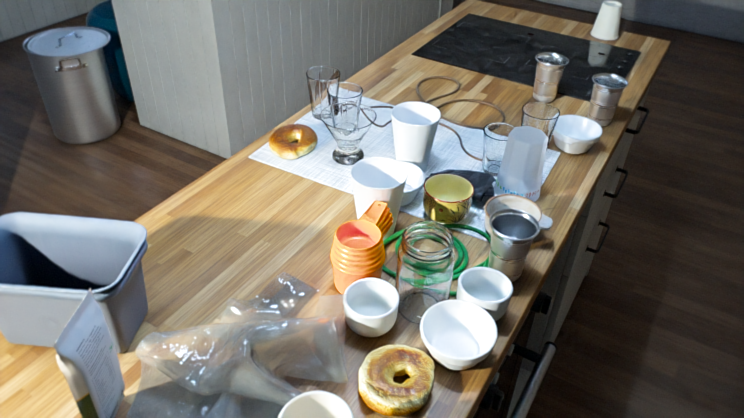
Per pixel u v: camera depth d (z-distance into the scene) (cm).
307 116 132.8
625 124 134.9
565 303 179.1
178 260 95.1
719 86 366.7
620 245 244.5
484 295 89.5
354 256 84.1
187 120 286.5
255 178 113.6
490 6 194.5
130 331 80.4
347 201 108.8
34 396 74.7
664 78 373.4
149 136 300.2
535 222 89.7
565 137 120.7
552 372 193.2
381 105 137.9
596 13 463.9
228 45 256.6
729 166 294.7
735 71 385.2
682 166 293.3
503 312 84.3
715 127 325.6
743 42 423.5
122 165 279.1
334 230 102.1
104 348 65.1
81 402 63.8
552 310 167.2
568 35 175.4
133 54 282.1
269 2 270.3
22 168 274.7
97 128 290.1
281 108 305.2
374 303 87.1
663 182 281.8
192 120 284.5
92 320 63.3
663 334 207.4
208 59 257.5
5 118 309.9
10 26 388.2
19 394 74.9
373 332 81.2
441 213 100.7
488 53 163.1
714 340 205.9
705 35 433.9
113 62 304.2
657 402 185.4
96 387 64.1
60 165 277.6
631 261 236.9
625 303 218.6
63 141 291.7
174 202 107.0
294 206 107.1
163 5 254.8
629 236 249.2
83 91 277.2
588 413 181.6
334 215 105.4
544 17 187.9
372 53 368.3
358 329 81.4
